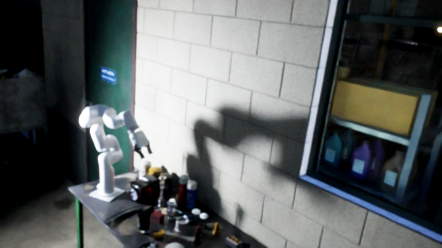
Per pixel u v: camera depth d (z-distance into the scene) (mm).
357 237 1763
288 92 1937
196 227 2151
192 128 2594
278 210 2110
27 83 3873
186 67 2542
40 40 14338
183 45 2530
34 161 4309
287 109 1957
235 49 2173
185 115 2631
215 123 2403
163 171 2956
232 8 2142
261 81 2062
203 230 2315
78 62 3876
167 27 2635
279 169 2063
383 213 1684
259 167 2169
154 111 2931
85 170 4171
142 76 2986
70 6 3819
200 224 2376
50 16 4273
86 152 4039
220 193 2470
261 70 2050
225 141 2358
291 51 1885
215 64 2320
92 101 3757
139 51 2959
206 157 2523
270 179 2120
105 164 2513
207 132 2476
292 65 1893
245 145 2229
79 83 3936
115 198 2589
